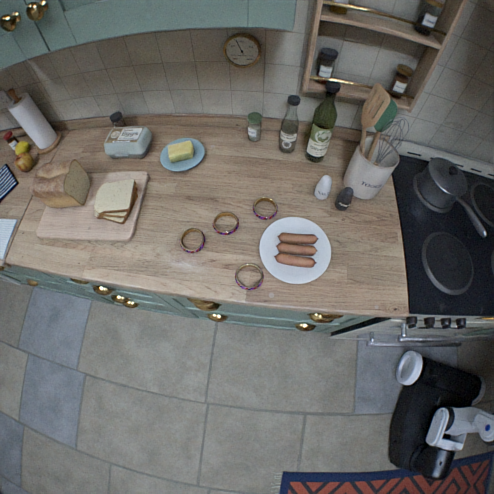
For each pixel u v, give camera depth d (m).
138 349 1.419
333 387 1.336
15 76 0.623
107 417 1.248
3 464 1.022
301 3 0.458
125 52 0.602
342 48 0.550
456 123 0.667
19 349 1.376
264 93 0.724
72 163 0.641
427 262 0.662
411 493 1.029
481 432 0.692
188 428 1.248
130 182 0.697
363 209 0.730
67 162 0.637
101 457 1.144
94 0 0.256
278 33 0.540
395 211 0.729
